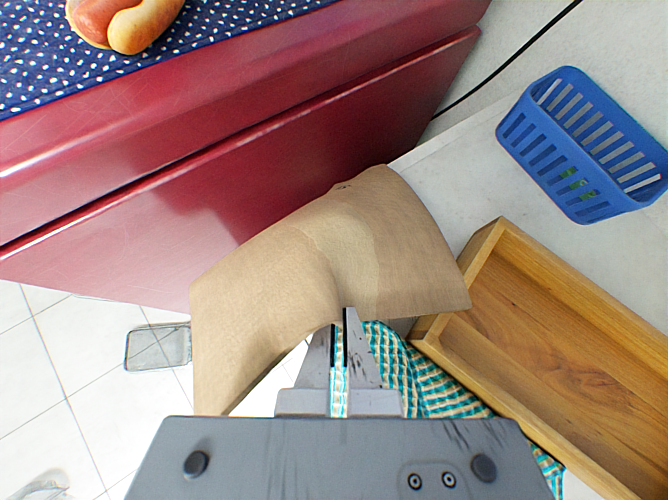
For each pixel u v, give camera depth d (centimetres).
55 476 80.0
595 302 27.2
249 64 22.3
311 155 37.9
